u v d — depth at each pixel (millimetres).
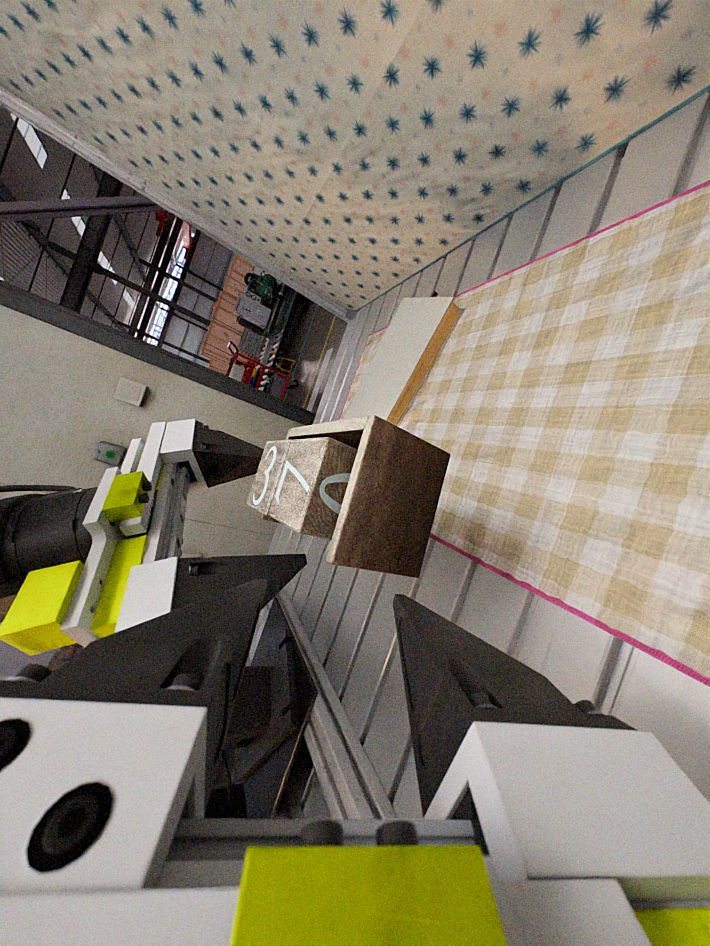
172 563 150
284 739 410
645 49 242
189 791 57
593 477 238
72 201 6514
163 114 439
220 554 1482
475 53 275
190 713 55
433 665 85
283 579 172
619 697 193
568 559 236
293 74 338
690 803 58
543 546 254
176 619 85
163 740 51
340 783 312
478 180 379
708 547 179
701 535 183
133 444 221
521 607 256
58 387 1123
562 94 282
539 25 248
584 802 54
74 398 1148
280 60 330
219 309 9643
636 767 61
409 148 370
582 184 326
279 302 5298
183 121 439
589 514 233
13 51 426
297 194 495
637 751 64
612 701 204
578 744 63
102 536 159
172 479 214
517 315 347
